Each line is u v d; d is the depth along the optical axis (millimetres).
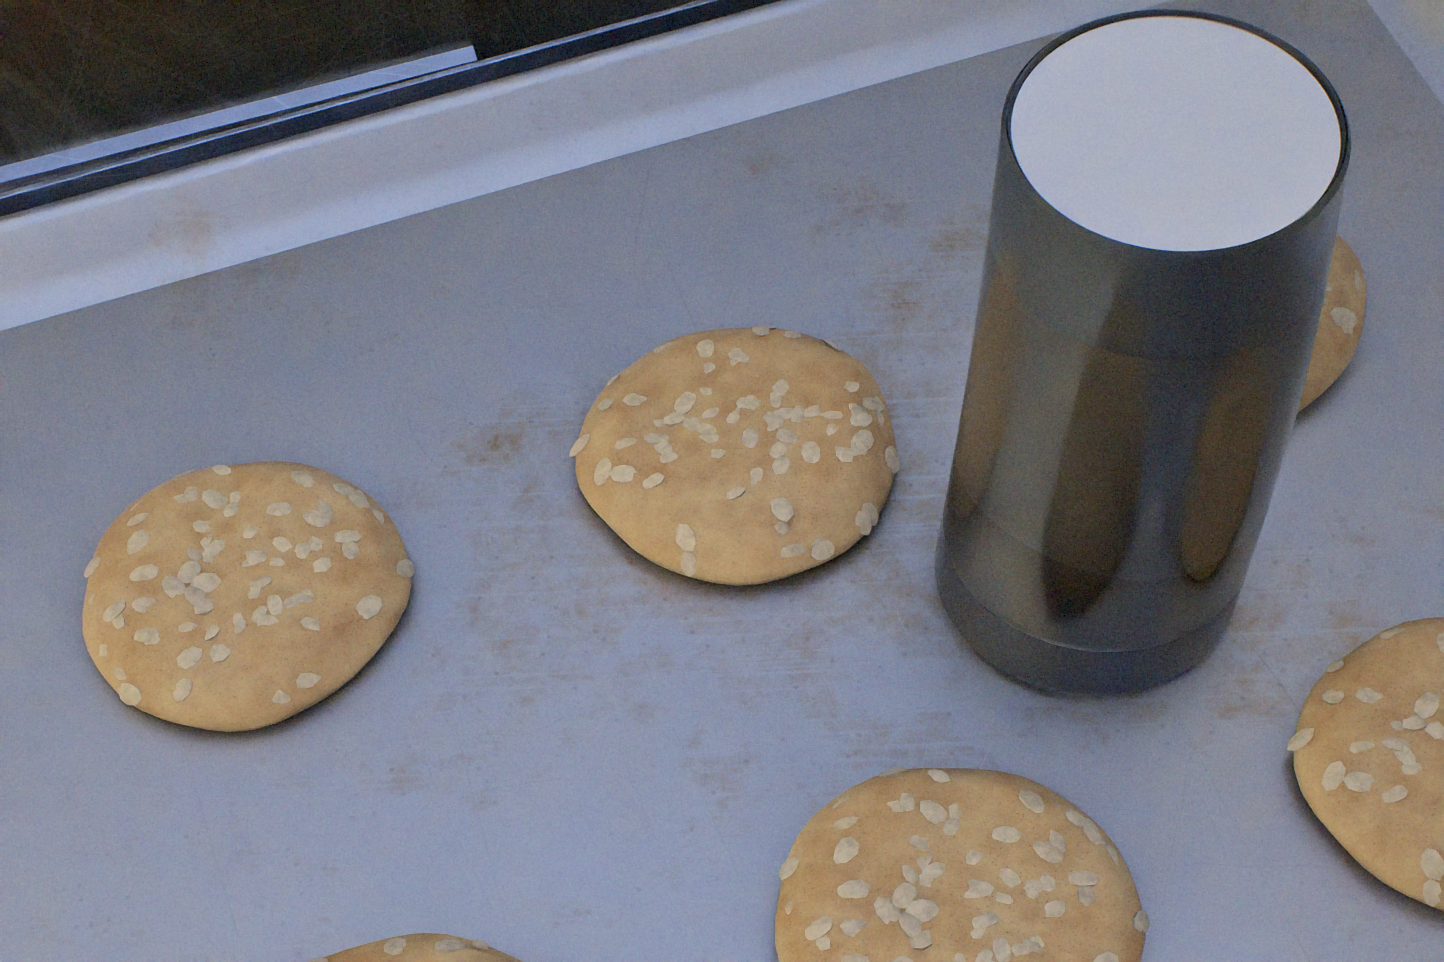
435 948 518
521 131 646
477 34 718
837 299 620
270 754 561
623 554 583
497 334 621
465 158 646
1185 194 439
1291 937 521
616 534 587
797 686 561
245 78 706
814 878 521
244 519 578
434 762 557
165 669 559
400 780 555
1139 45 459
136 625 566
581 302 625
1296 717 549
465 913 536
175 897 543
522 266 632
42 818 556
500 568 584
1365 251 617
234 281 636
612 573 581
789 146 648
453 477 599
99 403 618
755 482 574
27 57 678
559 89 644
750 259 629
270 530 575
